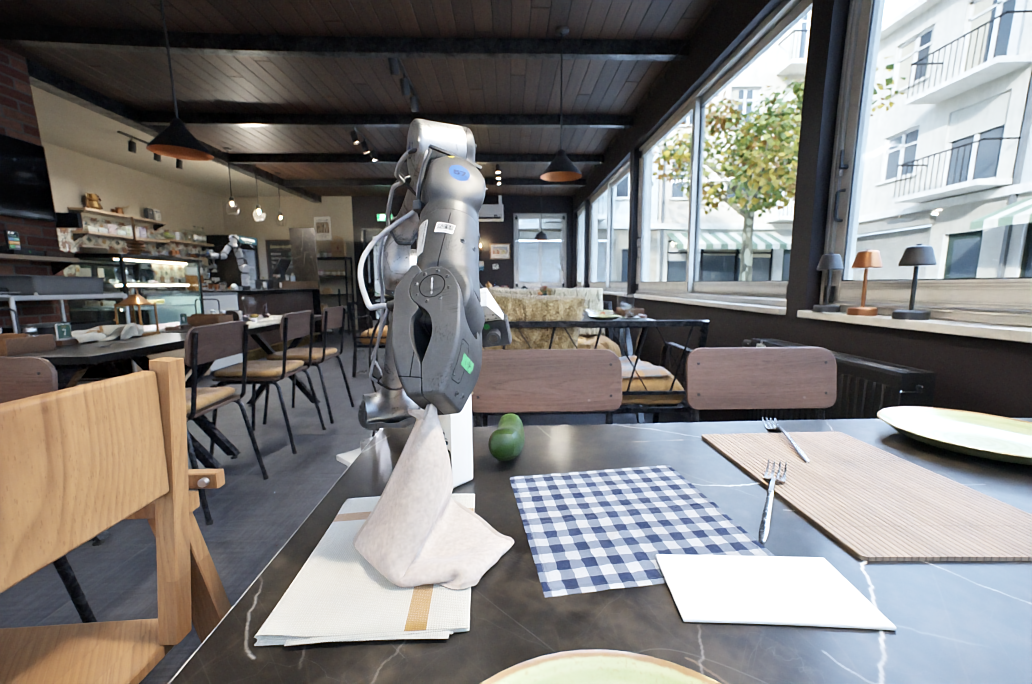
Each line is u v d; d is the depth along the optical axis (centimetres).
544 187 784.8
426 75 357.0
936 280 138.6
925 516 45.6
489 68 345.9
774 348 112.2
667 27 291.5
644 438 69.6
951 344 128.1
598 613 32.7
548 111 434.1
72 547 41.0
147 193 674.7
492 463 60.3
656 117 376.4
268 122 435.2
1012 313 118.9
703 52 285.5
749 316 233.9
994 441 66.3
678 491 51.6
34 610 136.0
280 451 258.4
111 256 360.9
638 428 74.4
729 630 31.1
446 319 37.7
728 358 111.9
